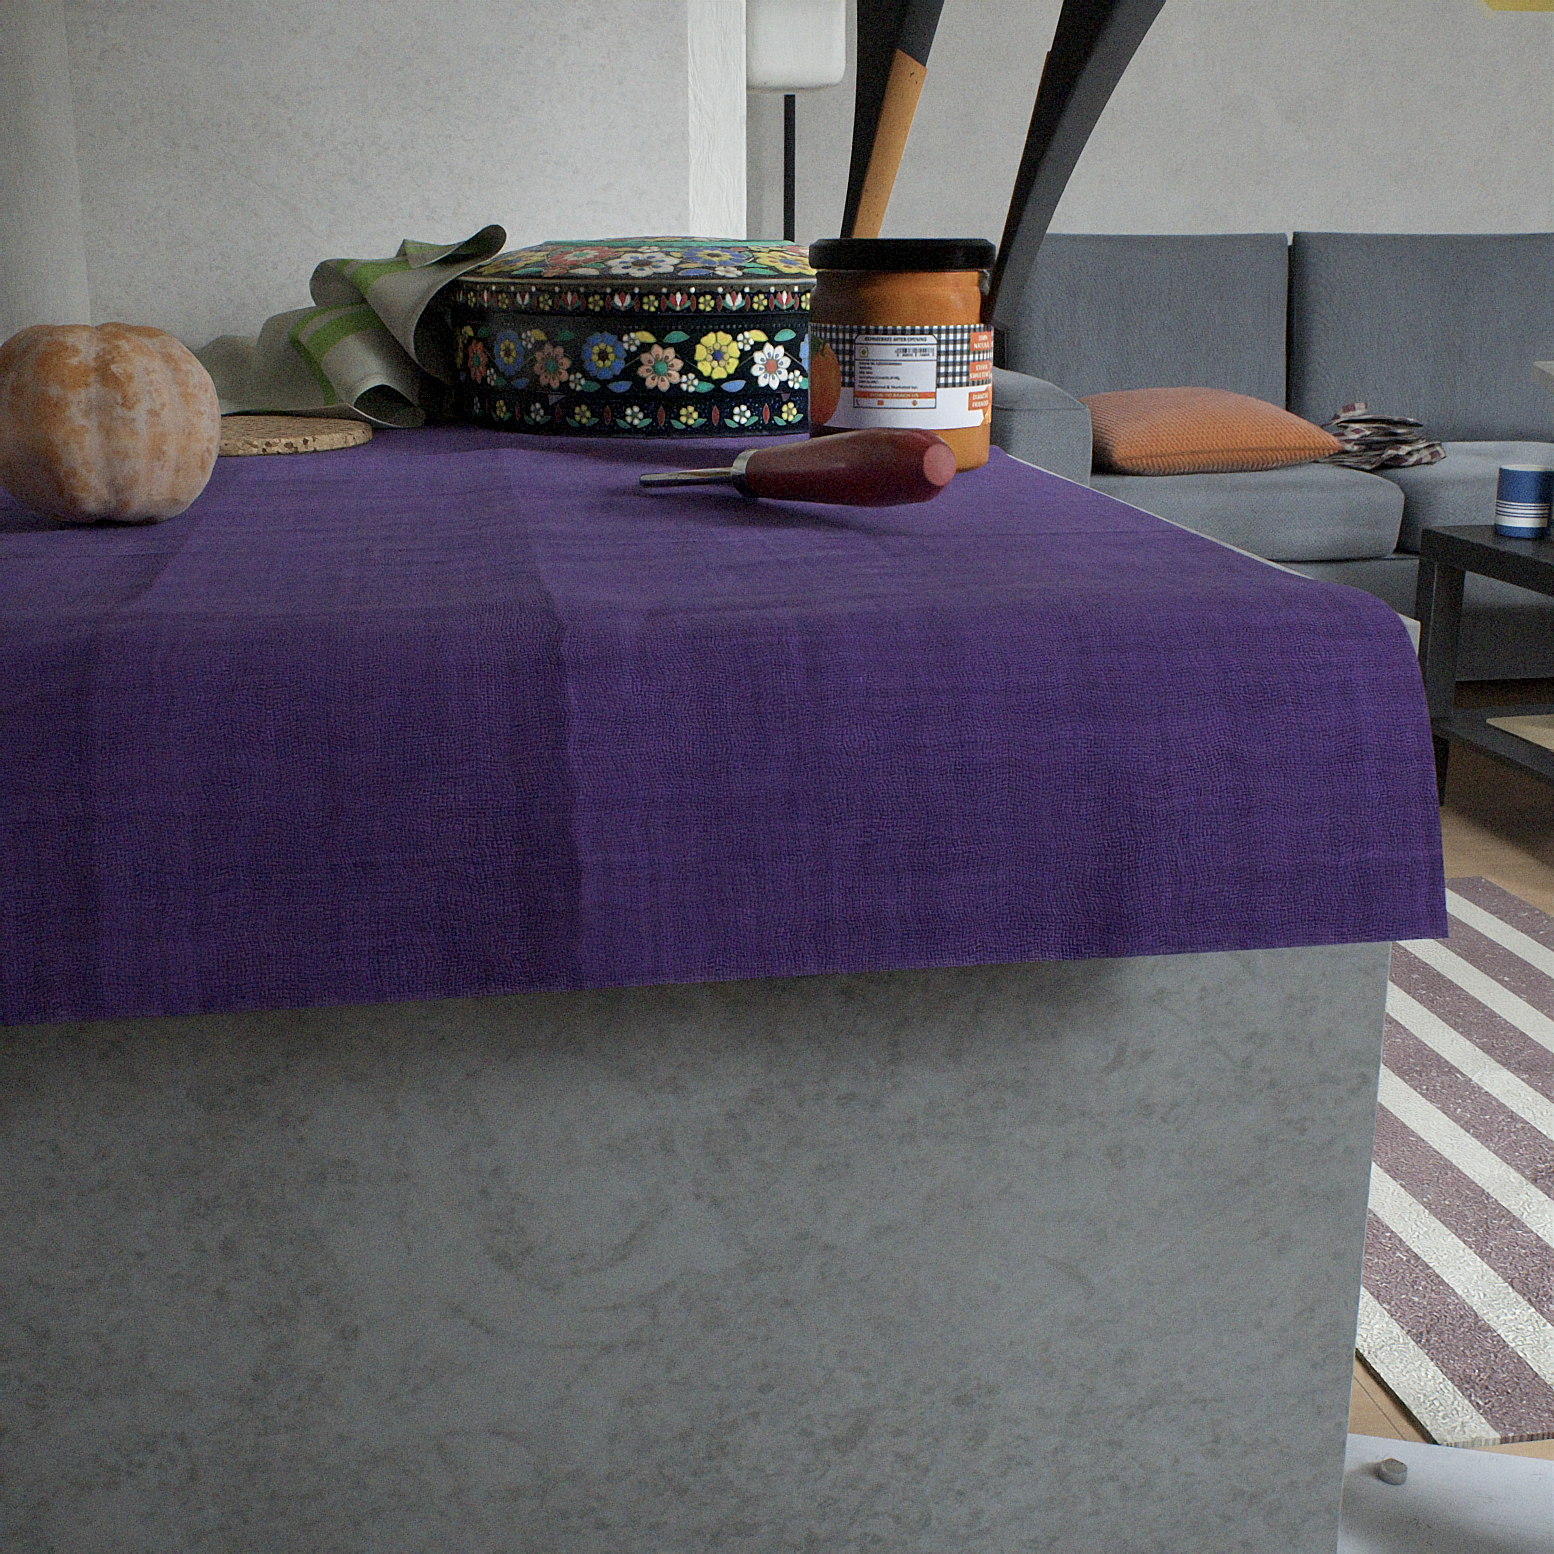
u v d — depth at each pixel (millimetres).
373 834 408
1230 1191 491
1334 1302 504
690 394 815
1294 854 435
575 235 1202
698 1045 459
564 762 413
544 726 415
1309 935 434
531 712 416
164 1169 447
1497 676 3592
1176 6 4057
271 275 1181
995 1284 487
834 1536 499
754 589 487
